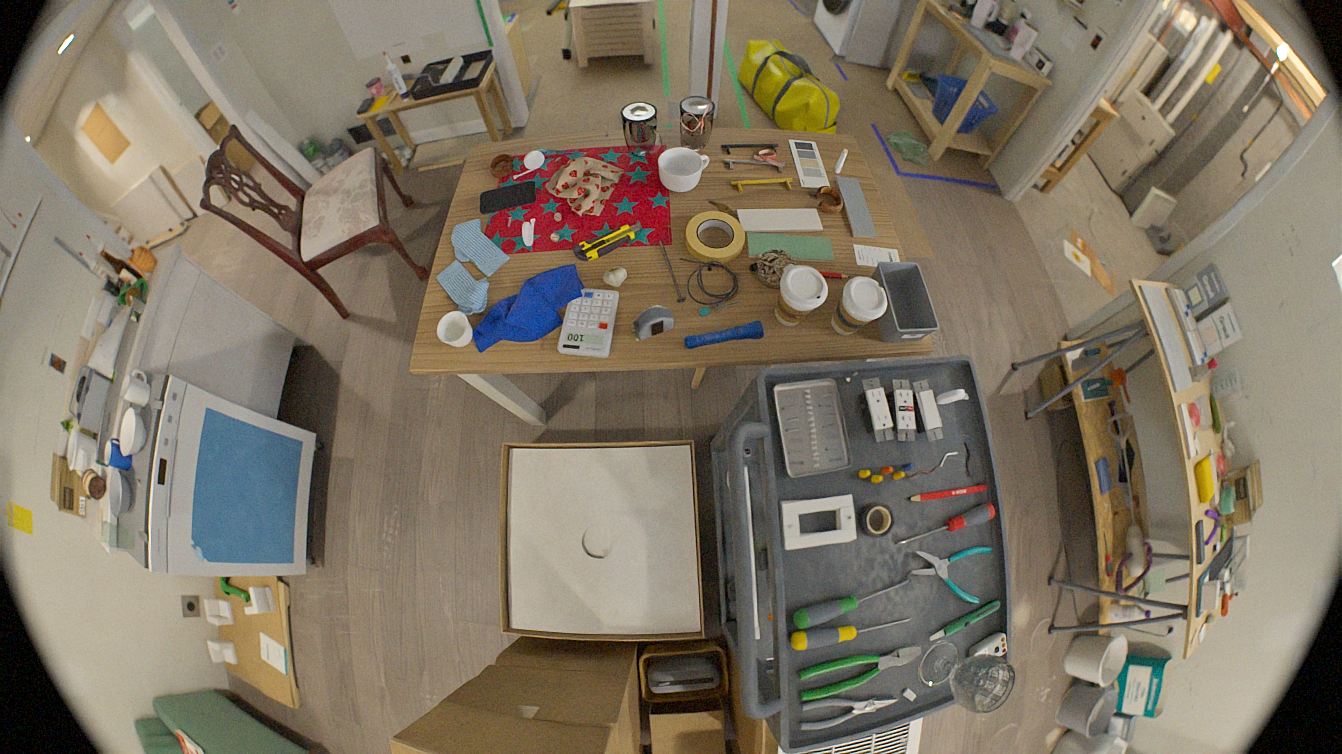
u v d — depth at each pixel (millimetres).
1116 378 1169
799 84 1879
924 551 533
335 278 1730
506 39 1716
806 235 902
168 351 734
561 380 1532
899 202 1951
